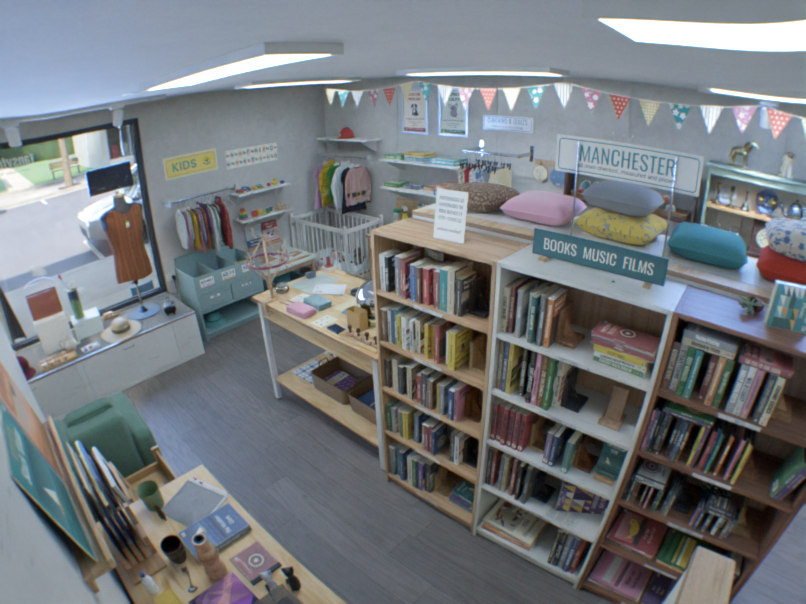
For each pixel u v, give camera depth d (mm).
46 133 3031
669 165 1509
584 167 1740
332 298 3148
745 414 1248
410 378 2304
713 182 2871
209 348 4277
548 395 1777
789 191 2362
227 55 1269
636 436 1541
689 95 2779
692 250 1573
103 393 3435
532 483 2061
